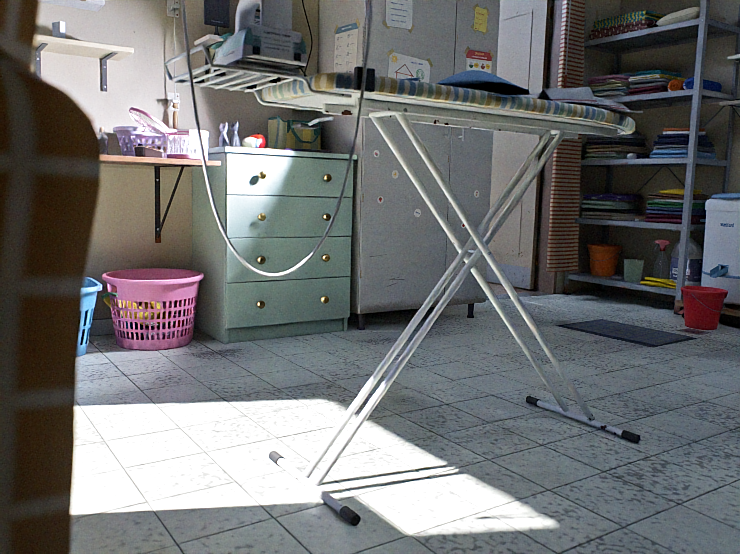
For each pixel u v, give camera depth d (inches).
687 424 78.54
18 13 15.32
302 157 114.95
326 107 57.74
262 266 112.32
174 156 102.56
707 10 144.67
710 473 64.69
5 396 15.11
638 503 57.83
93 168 15.72
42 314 15.37
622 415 81.05
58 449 15.91
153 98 115.39
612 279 169.73
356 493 58.09
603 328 132.93
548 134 70.91
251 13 49.02
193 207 120.67
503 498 58.00
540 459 66.81
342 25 123.74
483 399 85.77
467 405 83.09
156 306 103.93
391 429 73.97
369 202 121.68
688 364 107.16
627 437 72.49
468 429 74.66
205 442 68.60
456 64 129.09
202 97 120.12
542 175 185.20
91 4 104.60
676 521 54.80
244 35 44.81
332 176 117.78
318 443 69.28
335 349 110.04
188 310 108.30
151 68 114.66
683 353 114.76
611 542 51.15
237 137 112.69
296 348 109.92
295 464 63.82
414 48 123.19
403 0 120.53
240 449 67.03
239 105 124.18
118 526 51.32
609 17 178.40
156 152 99.82
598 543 50.95
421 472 62.85
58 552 16.22
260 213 109.90
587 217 174.55
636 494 59.59
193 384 88.38
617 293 184.17
